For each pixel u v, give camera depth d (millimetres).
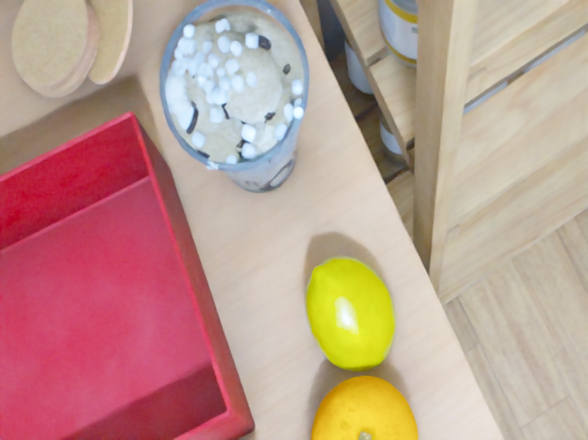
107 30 714
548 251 1621
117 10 706
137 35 743
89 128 734
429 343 714
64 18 712
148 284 716
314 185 728
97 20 721
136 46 741
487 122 1107
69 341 711
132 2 698
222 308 718
